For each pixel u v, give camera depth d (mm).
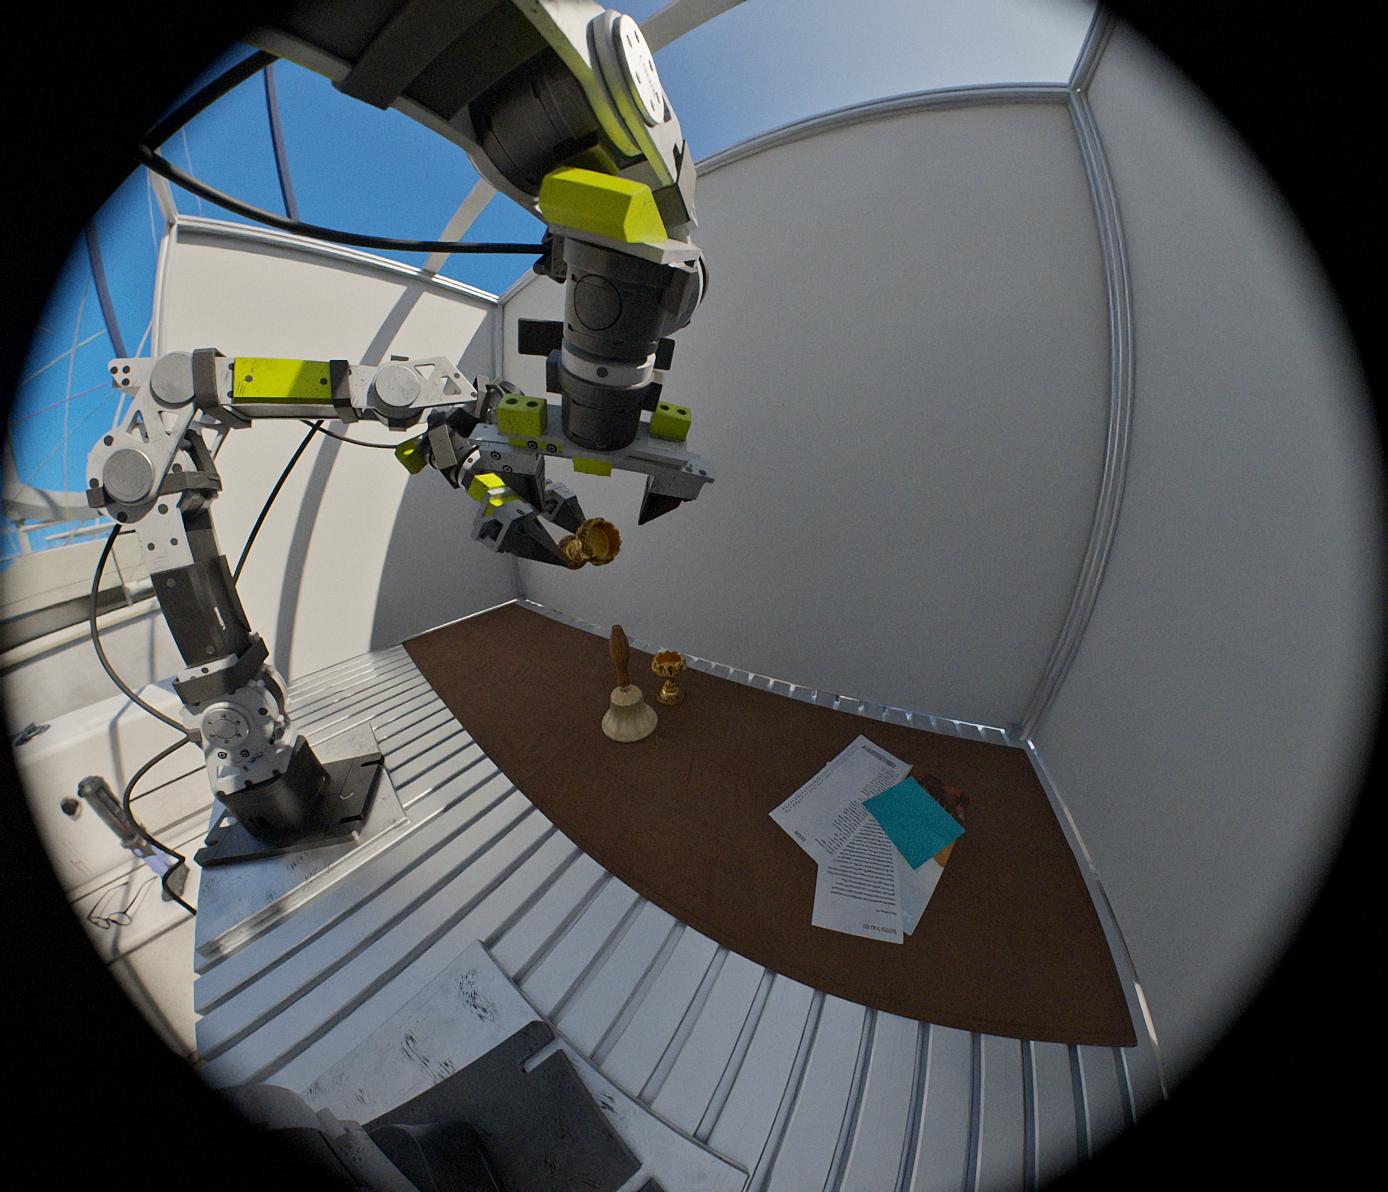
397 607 572
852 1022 91
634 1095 60
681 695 457
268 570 327
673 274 109
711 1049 87
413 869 174
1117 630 182
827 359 336
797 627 459
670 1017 105
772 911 174
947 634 345
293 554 367
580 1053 77
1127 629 169
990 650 317
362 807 193
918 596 356
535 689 463
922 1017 82
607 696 458
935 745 322
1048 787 216
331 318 323
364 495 478
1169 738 99
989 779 253
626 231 74
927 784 268
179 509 82
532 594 848
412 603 605
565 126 52
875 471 348
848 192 240
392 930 117
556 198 63
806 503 405
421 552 613
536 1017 91
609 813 266
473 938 133
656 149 70
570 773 311
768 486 426
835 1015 98
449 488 651
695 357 424
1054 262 157
